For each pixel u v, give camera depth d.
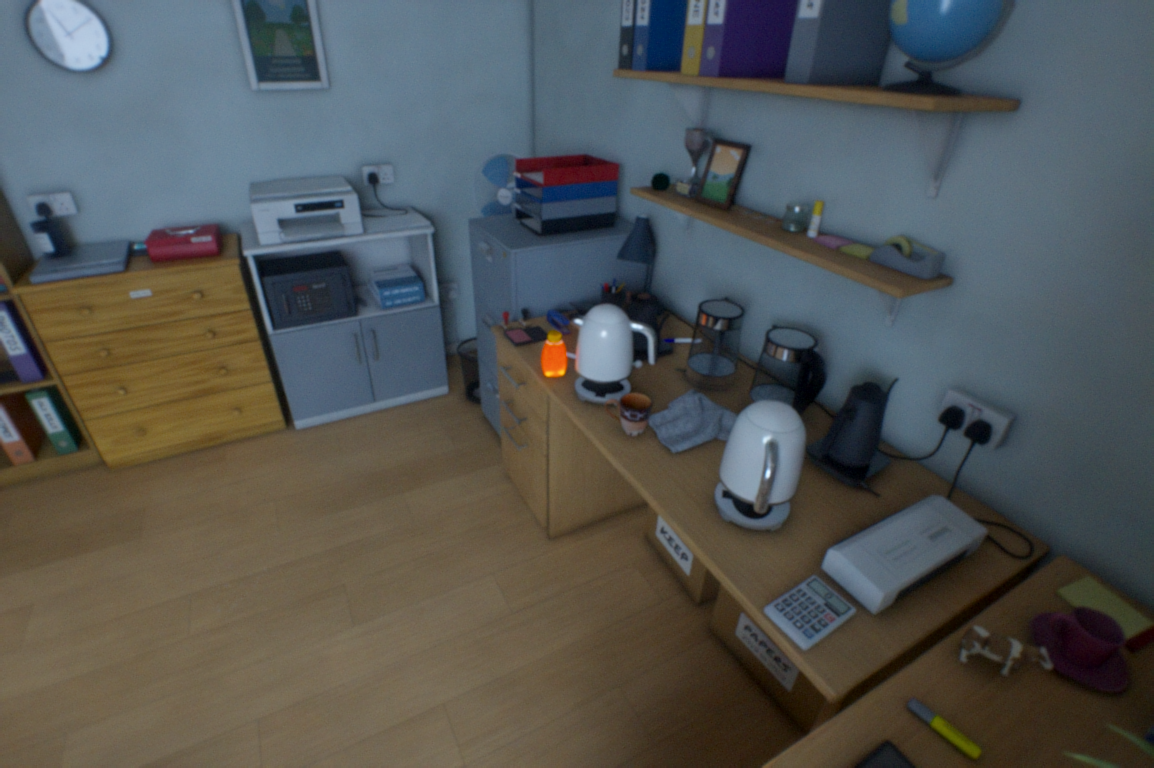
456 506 2.335
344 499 2.351
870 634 1.028
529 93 2.949
